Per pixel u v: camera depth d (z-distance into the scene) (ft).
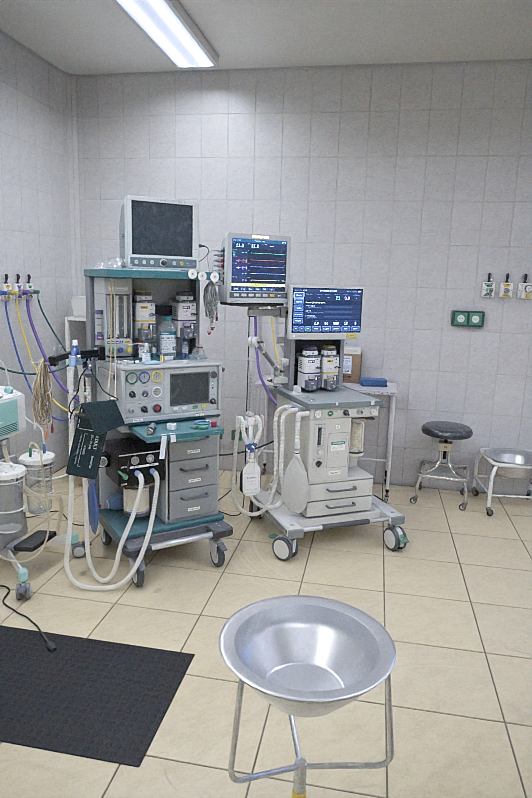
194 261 10.444
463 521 12.950
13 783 5.977
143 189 14.962
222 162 14.477
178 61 13.009
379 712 7.126
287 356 11.851
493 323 14.001
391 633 8.741
